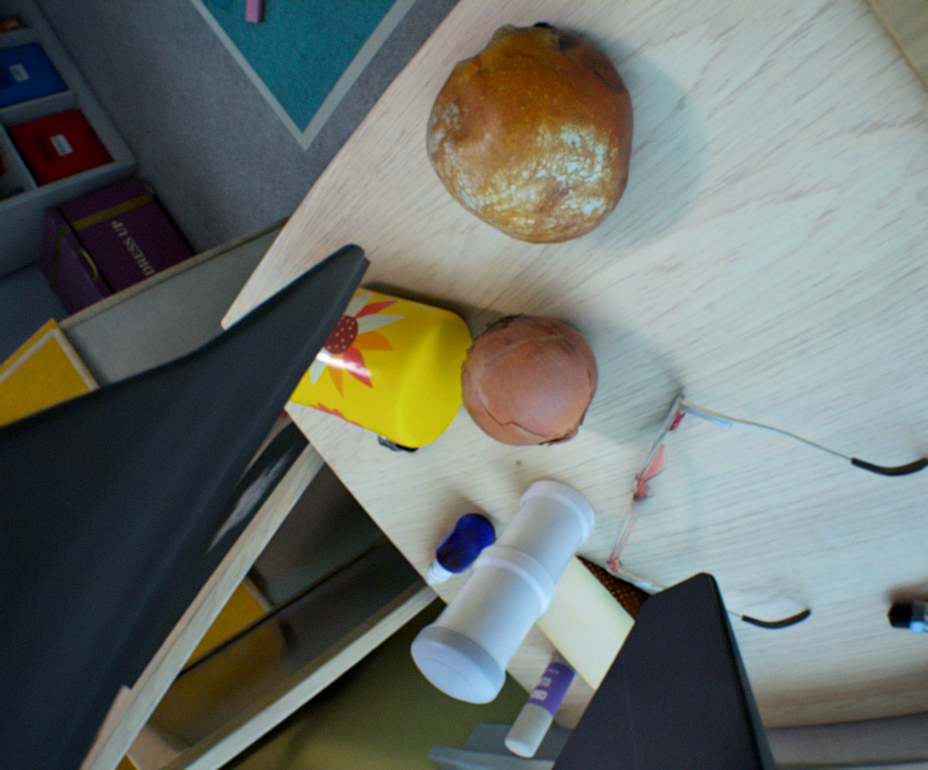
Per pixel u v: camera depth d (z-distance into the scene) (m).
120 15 1.417
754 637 0.377
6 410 0.907
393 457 0.482
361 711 0.944
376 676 1.035
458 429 0.424
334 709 1.012
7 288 1.625
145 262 1.610
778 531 0.326
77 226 1.497
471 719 0.739
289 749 0.965
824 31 0.196
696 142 0.248
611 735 0.079
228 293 1.204
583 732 0.082
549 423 0.290
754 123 0.230
